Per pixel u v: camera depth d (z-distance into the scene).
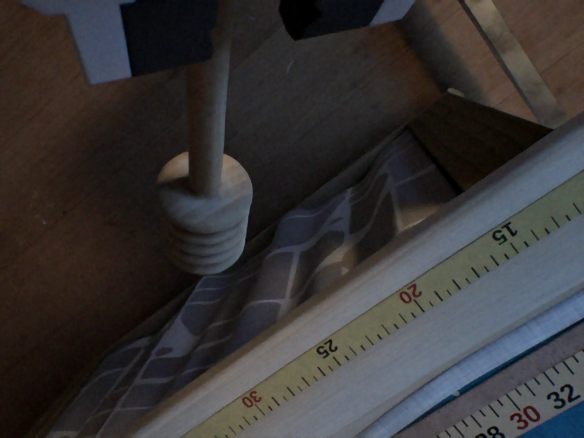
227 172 0.118
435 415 0.278
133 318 1.324
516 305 0.259
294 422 0.291
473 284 0.258
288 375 0.282
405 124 1.024
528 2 1.037
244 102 1.142
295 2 0.066
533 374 0.263
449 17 1.057
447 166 0.618
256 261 1.065
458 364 0.271
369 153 1.046
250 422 0.293
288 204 1.199
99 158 1.210
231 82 1.132
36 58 1.158
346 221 0.827
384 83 1.104
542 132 0.505
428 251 0.255
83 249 1.281
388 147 1.008
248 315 0.659
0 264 1.313
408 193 0.651
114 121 1.182
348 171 1.060
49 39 1.143
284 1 0.070
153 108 1.165
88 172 1.222
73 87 1.168
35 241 1.286
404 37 1.075
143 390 0.752
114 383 1.026
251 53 1.111
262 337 0.289
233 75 1.128
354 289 0.265
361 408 0.284
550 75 1.071
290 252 0.853
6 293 1.335
